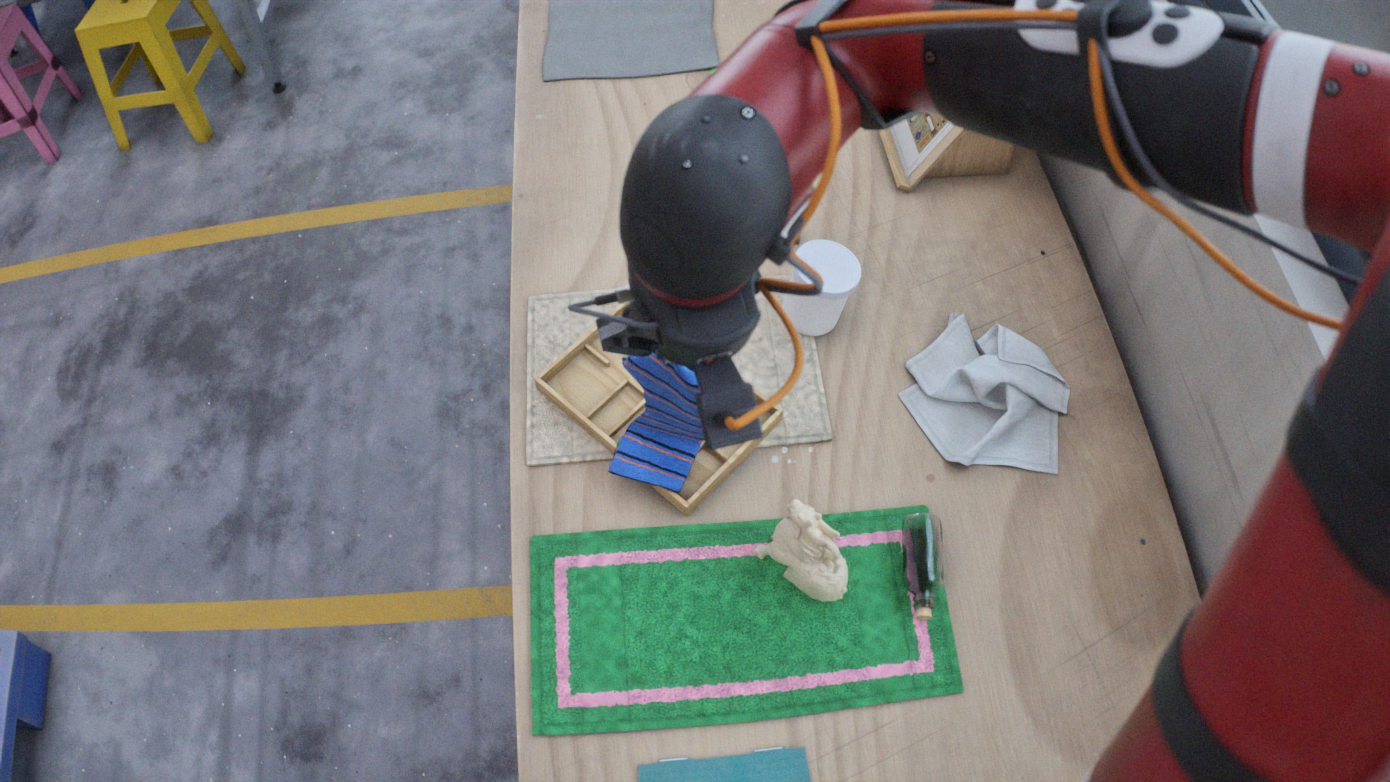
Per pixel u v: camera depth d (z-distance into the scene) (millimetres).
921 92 497
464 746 1591
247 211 2286
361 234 2224
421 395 1977
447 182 2303
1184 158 374
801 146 498
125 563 1775
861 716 840
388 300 2113
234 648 1683
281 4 2789
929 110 514
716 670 864
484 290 2119
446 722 1614
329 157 2375
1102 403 1007
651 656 873
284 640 1694
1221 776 273
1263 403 781
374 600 1737
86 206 2344
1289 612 245
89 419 1966
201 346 2064
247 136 2443
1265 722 256
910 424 1001
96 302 2152
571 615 895
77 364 2051
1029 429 991
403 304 2106
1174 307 936
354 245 2206
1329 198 327
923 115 1159
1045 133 435
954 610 891
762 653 872
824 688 852
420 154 2362
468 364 2015
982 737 823
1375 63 305
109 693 1623
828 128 509
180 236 2254
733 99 486
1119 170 406
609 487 971
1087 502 945
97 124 2539
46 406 1989
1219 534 874
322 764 1568
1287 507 247
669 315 584
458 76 2523
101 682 1635
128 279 2187
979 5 443
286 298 2128
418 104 2468
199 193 2334
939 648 867
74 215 2329
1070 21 392
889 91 520
